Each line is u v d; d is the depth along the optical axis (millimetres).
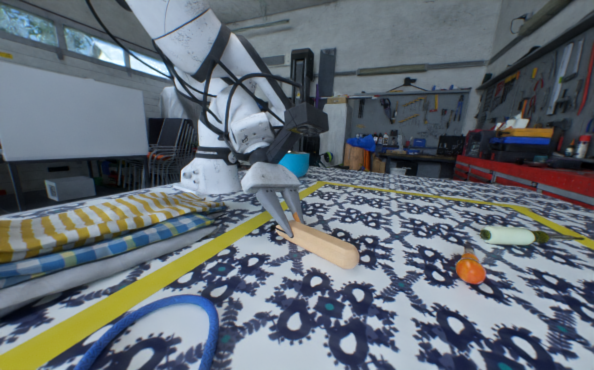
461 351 183
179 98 4254
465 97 3685
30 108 1640
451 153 3803
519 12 2758
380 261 315
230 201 566
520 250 371
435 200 681
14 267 208
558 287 275
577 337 202
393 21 3929
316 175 1046
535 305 241
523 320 219
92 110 1969
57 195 2280
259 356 170
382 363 170
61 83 1770
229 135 414
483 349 186
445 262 321
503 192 859
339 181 920
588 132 1520
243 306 219
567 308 239
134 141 2316
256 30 5035
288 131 356
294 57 4094
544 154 1751
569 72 1766
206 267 281
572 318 225
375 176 1105
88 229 278
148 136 4268
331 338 189
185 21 308
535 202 720
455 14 3565
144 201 410
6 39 2608
